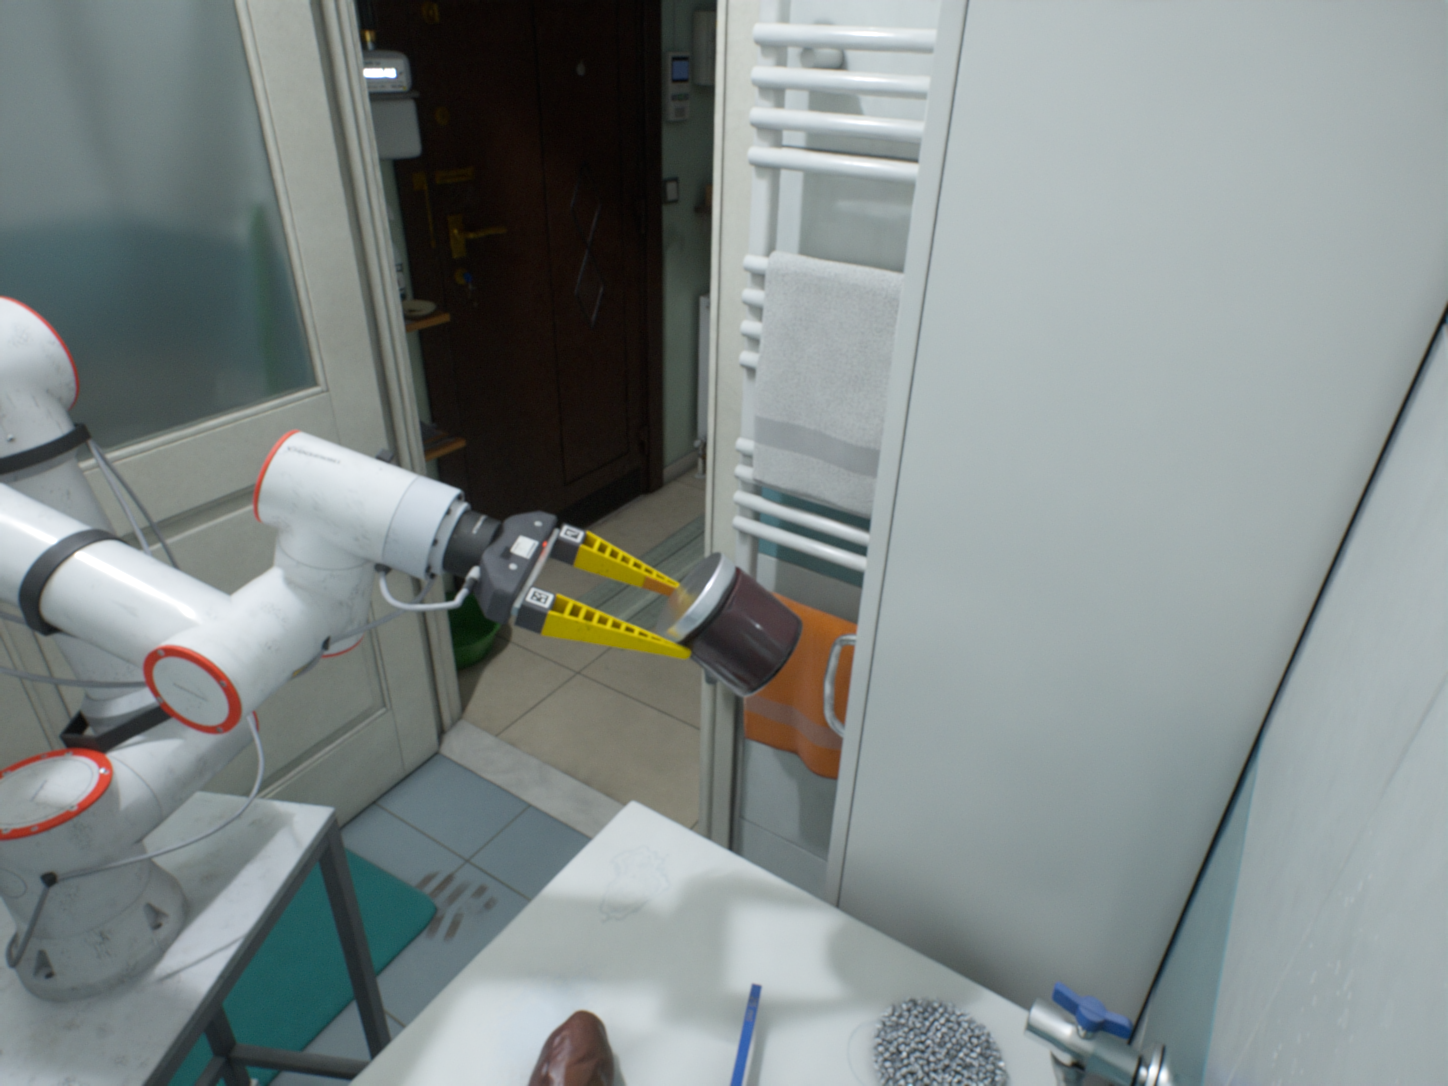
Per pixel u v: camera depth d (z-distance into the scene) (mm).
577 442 3140
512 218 2590
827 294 1098
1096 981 850
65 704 1472
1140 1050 755
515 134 2511
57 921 891
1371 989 248
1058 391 644
